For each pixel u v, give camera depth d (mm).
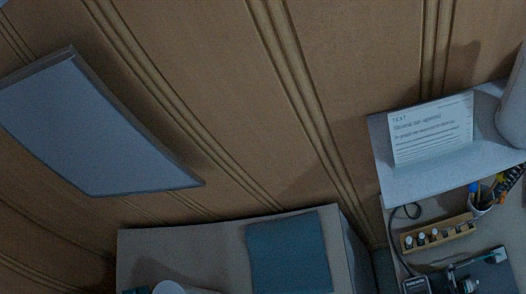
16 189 438
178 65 369
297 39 408
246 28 366
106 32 291
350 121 575
